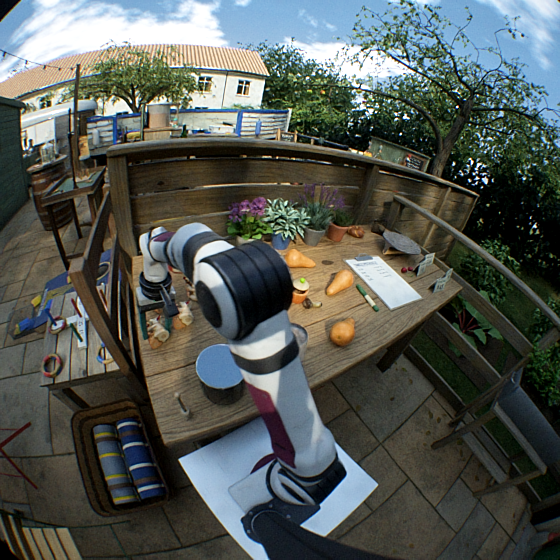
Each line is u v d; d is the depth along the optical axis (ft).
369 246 3.776
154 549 1.392
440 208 6.560
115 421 2.740
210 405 1.430
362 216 4.684
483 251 3.304
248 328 0.561
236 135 13.913
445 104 33.895
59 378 2.026
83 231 7.036
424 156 9.601
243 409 1.462
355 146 19.756
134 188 2.324
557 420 1.570
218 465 1.499
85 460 1.816
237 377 1.346
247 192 3.244
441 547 1.603
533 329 6.080
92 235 1.838
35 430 1.937
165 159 5.435
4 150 4.618
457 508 2.246
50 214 3.979
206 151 2.549
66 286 4.284
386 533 2.096
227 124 17.041
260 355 0.589
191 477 1.353
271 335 0.590
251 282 0.542
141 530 1.588
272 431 0.713
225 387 1.274
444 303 2.986
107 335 1.821
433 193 6.053
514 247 11.781
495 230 13.272
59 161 5.491
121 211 2.258
